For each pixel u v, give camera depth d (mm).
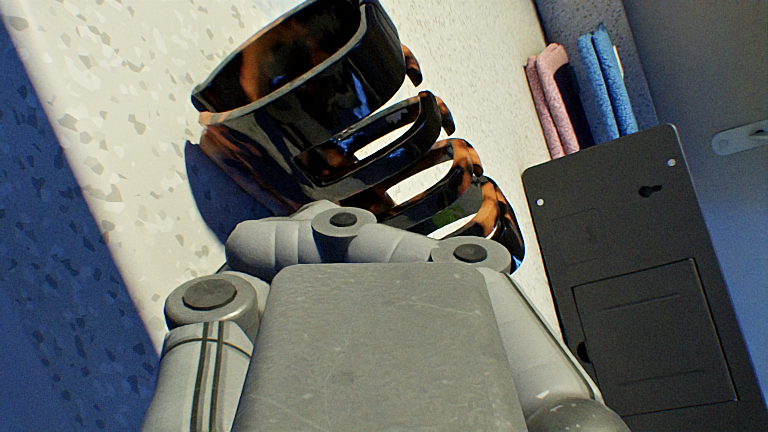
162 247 117
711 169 665
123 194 112
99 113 112
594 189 367
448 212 182
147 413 74
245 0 165
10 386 177
